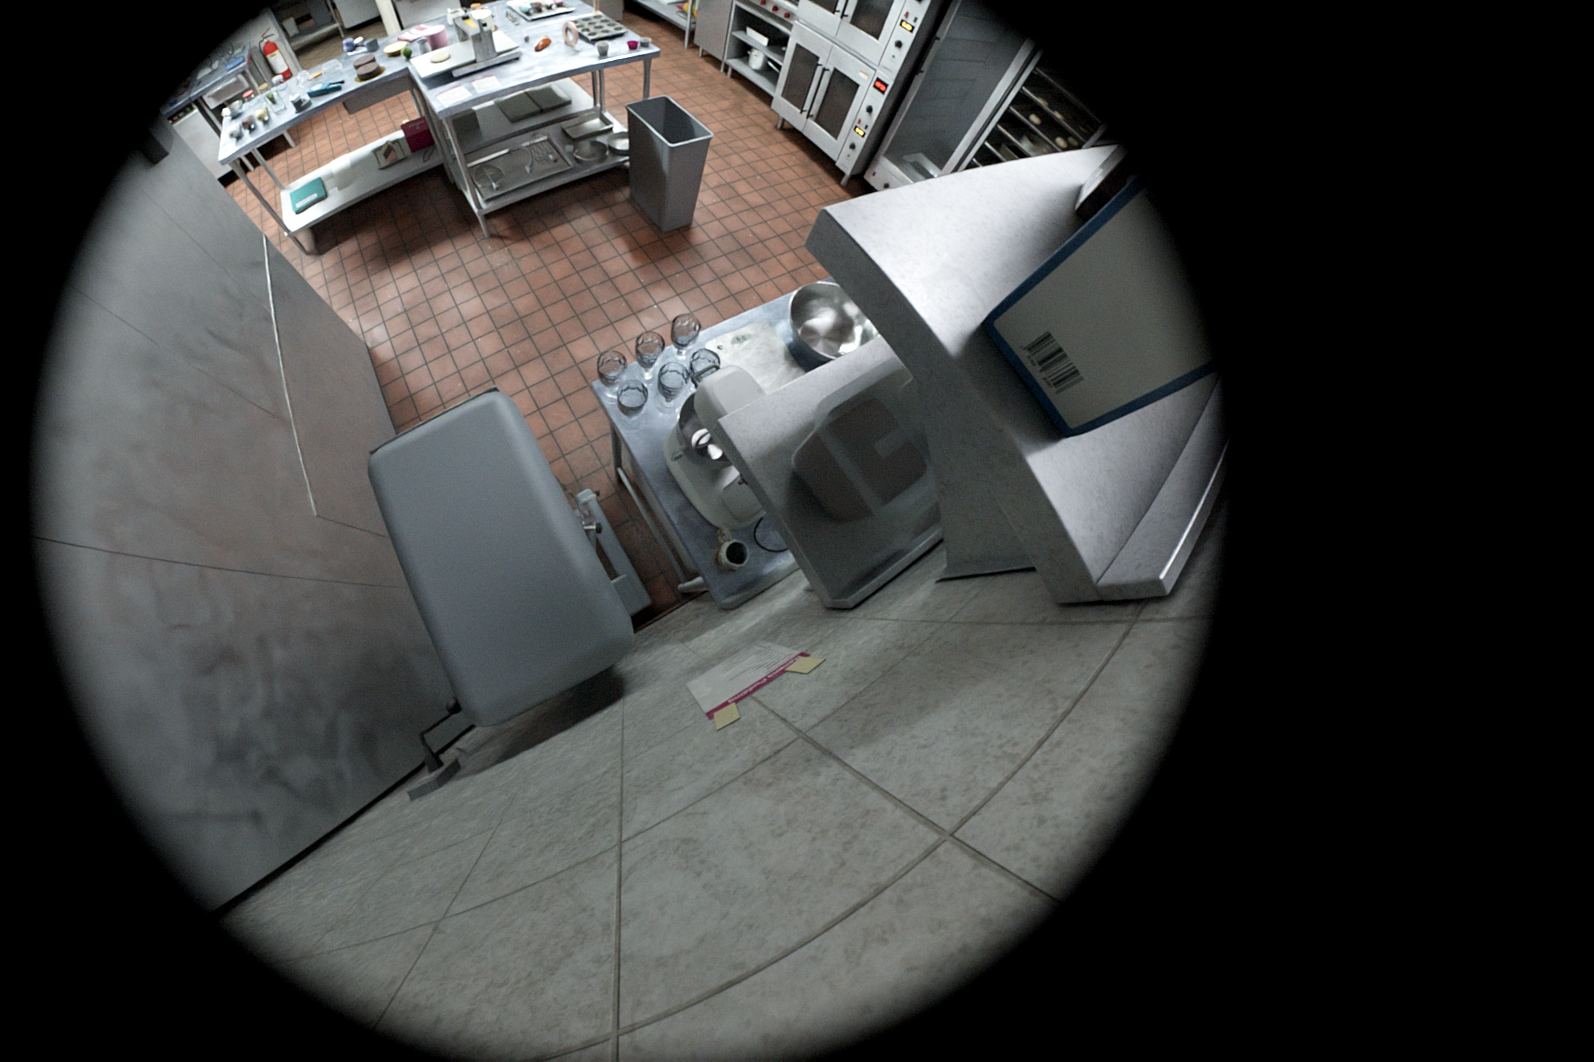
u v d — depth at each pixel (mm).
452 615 670
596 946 157
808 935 115
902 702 232
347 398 1673
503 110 2567
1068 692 142
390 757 859
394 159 2431
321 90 1714
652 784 317
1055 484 188
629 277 2408
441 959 179
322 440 1302
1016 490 203
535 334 2289
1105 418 166
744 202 2620
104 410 495
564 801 367
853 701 271
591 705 761
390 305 2351
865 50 1844
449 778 700
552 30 1877
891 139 2217
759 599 890
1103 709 119
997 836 106
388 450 753
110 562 429
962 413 218
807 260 2481
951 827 124
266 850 443
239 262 1137
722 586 1050
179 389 709
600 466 2079
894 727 213
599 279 2402
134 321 611
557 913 195
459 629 664
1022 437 195
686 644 861
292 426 1150
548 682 649
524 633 664
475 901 239
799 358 1237
